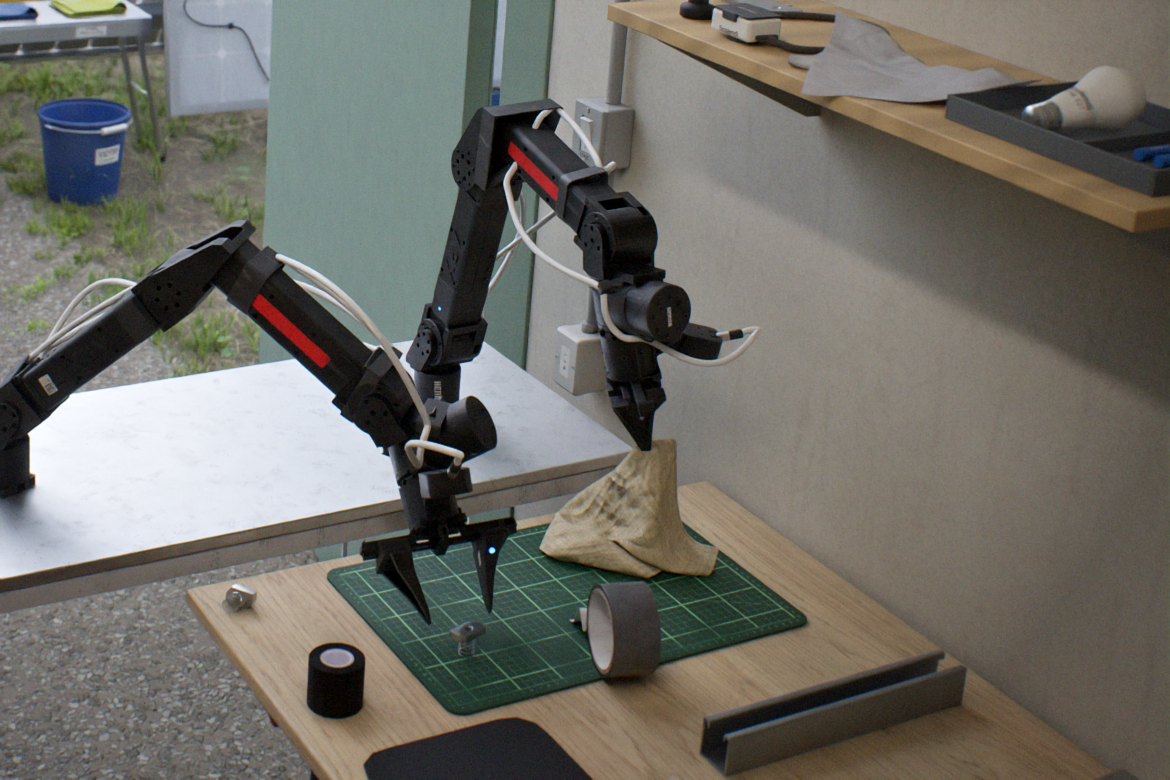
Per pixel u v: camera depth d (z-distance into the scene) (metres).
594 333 2.533
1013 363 1.878
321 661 1.810
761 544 2.186
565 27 2.572
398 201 3.101
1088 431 1.796
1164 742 1.737
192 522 2.107
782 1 2.075
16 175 5.883
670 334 2.005
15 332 4.684
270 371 2.520
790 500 2.213
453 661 1.907
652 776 1.740
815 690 1.821
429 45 2.926
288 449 2.298
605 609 1.931
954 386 1.955
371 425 1.987
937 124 1.614
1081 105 1.579
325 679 1.795
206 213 5.637
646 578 2.090
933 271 1.971
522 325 2.726
